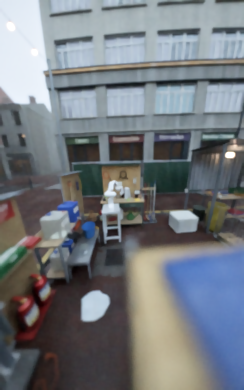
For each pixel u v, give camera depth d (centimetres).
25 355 84.6
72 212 172.5
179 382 14.6
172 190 496.1
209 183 311.8
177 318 21.4
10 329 71.9
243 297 21.1
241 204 395.1
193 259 30.4
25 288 113.6
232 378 13.0
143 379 15.0
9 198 101.6
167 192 495.4
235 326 17.4
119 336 100.7
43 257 186.3
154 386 14.4
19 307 95.4
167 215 331.2
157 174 469.7
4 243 95.2
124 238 236.3
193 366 15.9
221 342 15.9
